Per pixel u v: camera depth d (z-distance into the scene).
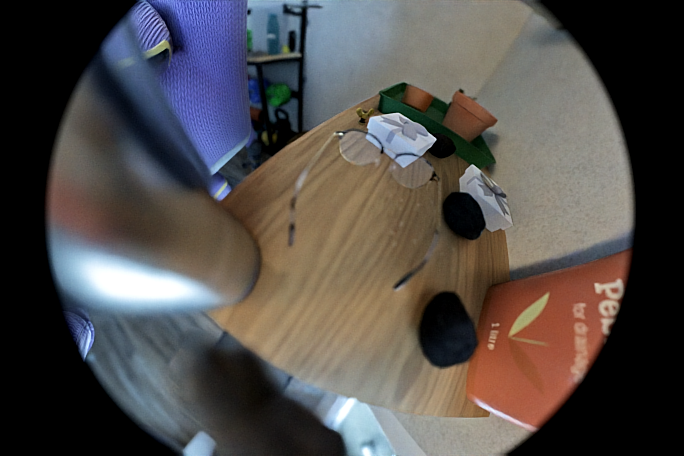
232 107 0.218
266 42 0.583
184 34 0.074
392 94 0.374
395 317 0.110
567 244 0.082
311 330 0.095
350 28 0.533
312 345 0.090
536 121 0.165
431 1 0.279
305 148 0.191
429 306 0.099
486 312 0.111
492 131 0.334
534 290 0.075
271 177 0.158
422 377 0.083
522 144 0.203
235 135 0.273
